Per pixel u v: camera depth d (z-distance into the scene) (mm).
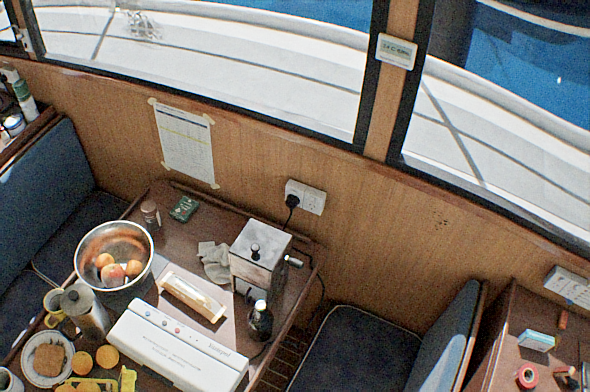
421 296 1258
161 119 1329
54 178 1666
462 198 889
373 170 993
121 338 1103
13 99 1757
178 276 1248
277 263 1039
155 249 1363
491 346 903
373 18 712
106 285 1229
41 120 1605
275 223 1369
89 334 1126
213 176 1409
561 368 755
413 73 751
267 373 1793
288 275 1269
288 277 1265
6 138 1500
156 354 1070
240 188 1377
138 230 1293
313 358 1391
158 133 1396
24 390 1079
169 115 1293
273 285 1101
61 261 1718
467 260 1028
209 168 1387
